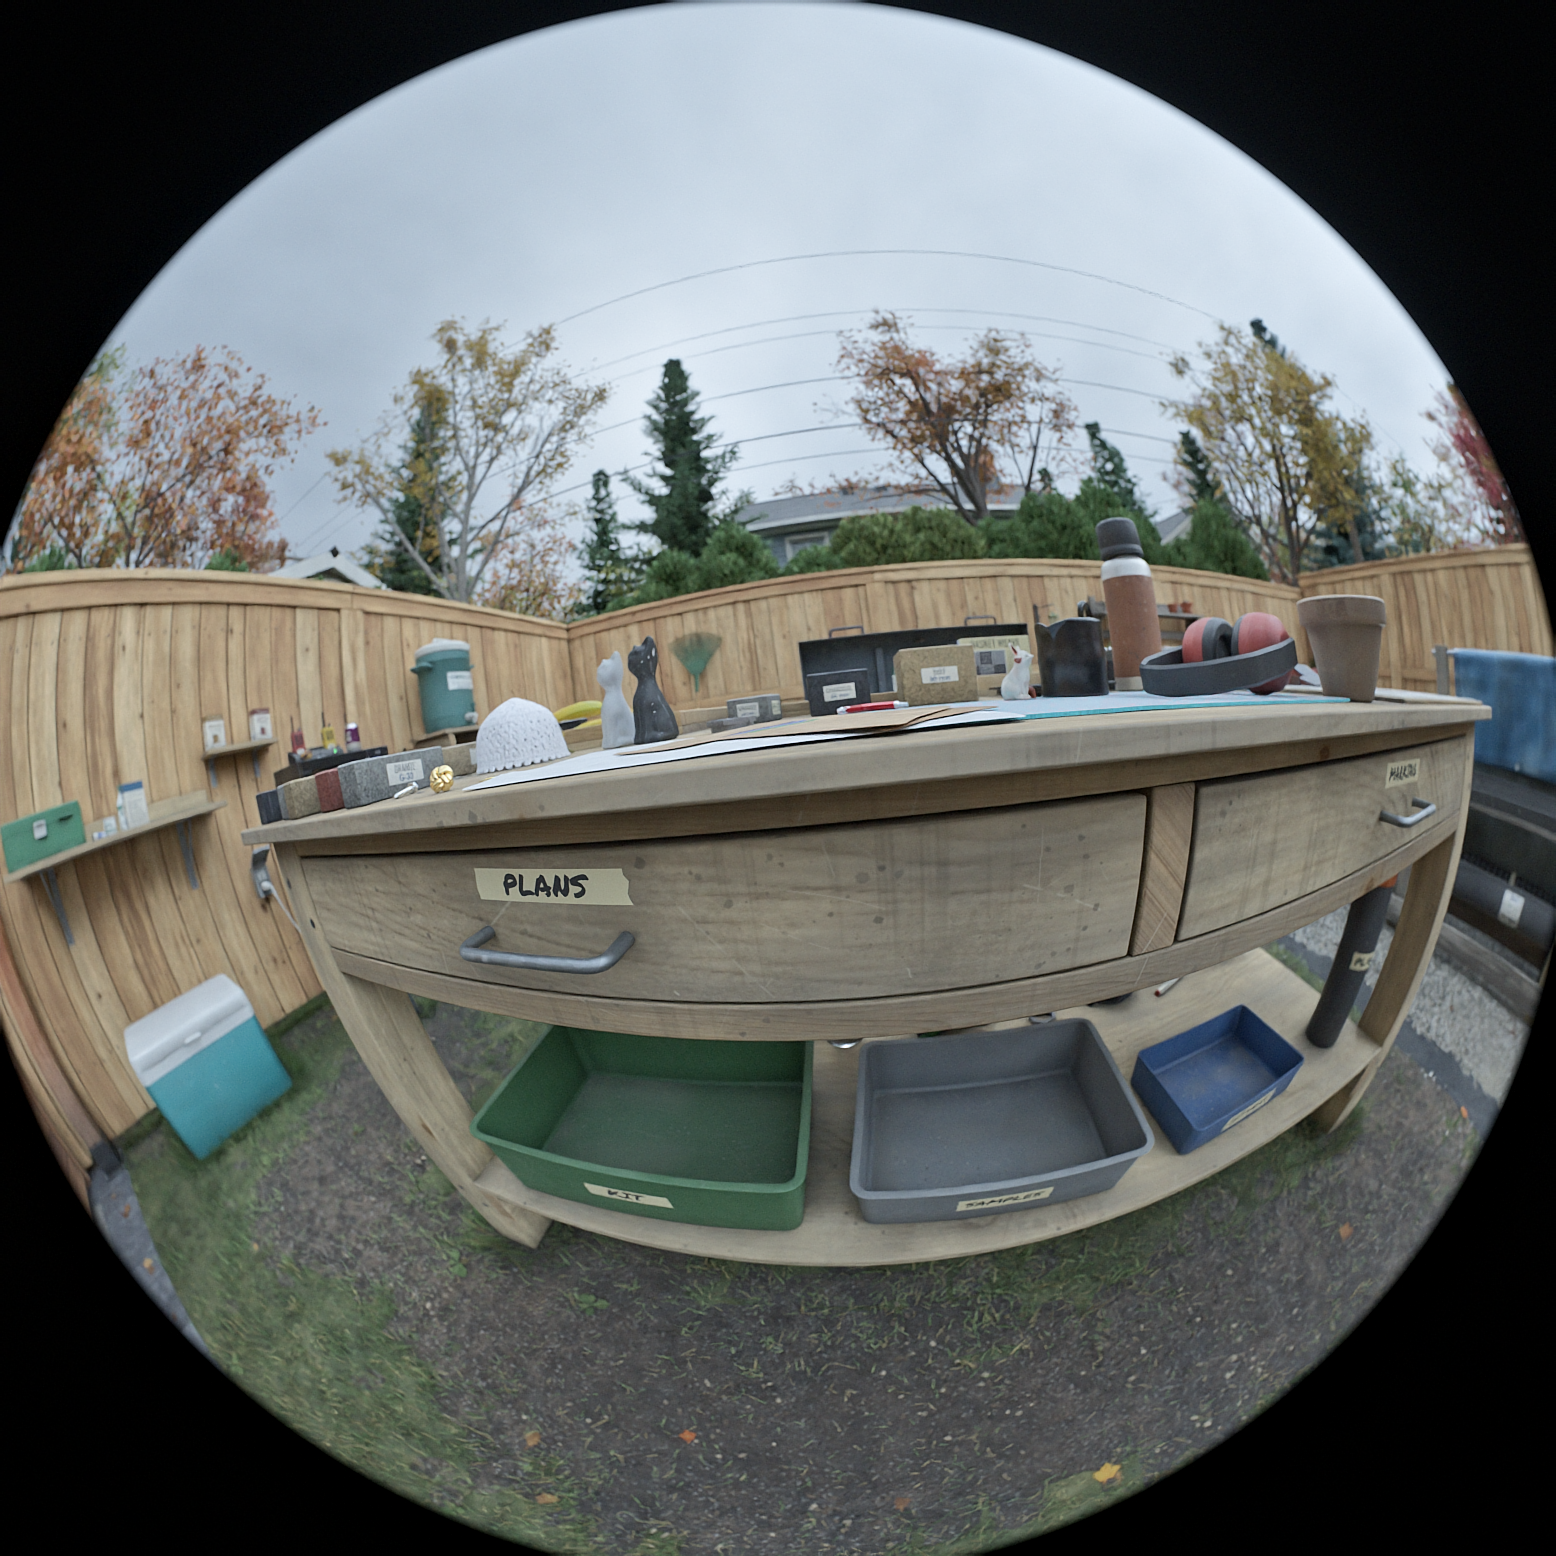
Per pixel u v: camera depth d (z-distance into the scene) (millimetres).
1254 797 190
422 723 2065
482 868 279
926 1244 341
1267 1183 240
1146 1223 337
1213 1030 454
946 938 240
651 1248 518
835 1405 200
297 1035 956
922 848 232
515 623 2893
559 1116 601
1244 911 204
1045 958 234
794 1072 675
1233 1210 245
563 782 219
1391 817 138
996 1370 198
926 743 189
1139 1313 180
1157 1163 318
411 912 306
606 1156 529
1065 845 220
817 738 230
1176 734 166
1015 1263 382
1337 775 167
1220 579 2566
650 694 460
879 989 253
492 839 273
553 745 475
